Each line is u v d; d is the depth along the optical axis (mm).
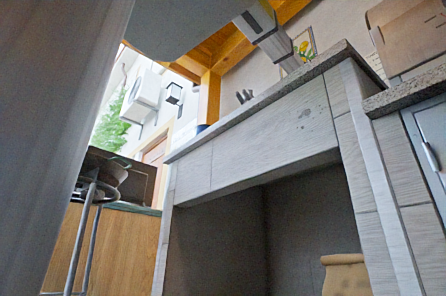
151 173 1981
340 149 519
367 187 452
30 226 97
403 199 403
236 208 1218
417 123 438
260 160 693
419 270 360
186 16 565
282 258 1169
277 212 1278
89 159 982
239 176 740
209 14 559
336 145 528
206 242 1042
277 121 691
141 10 555
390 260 390
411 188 400
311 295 1011
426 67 460
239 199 1253
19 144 95
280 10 1746
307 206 1157
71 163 124
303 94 649
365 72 619
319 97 605
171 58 675
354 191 467
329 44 1537
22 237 94
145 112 3817
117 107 5328
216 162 860
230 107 2192
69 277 770
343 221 1009
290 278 1105
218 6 542
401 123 443
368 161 464
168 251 925
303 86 658
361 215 444
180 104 3139
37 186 101
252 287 1111
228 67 2233
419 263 363
